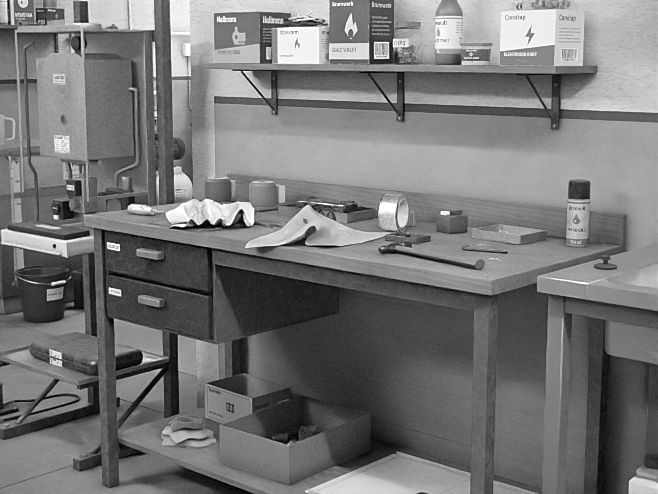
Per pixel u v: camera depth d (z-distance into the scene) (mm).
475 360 2521
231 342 3884
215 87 3867
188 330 3188
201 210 3227
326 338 3660
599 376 2926
